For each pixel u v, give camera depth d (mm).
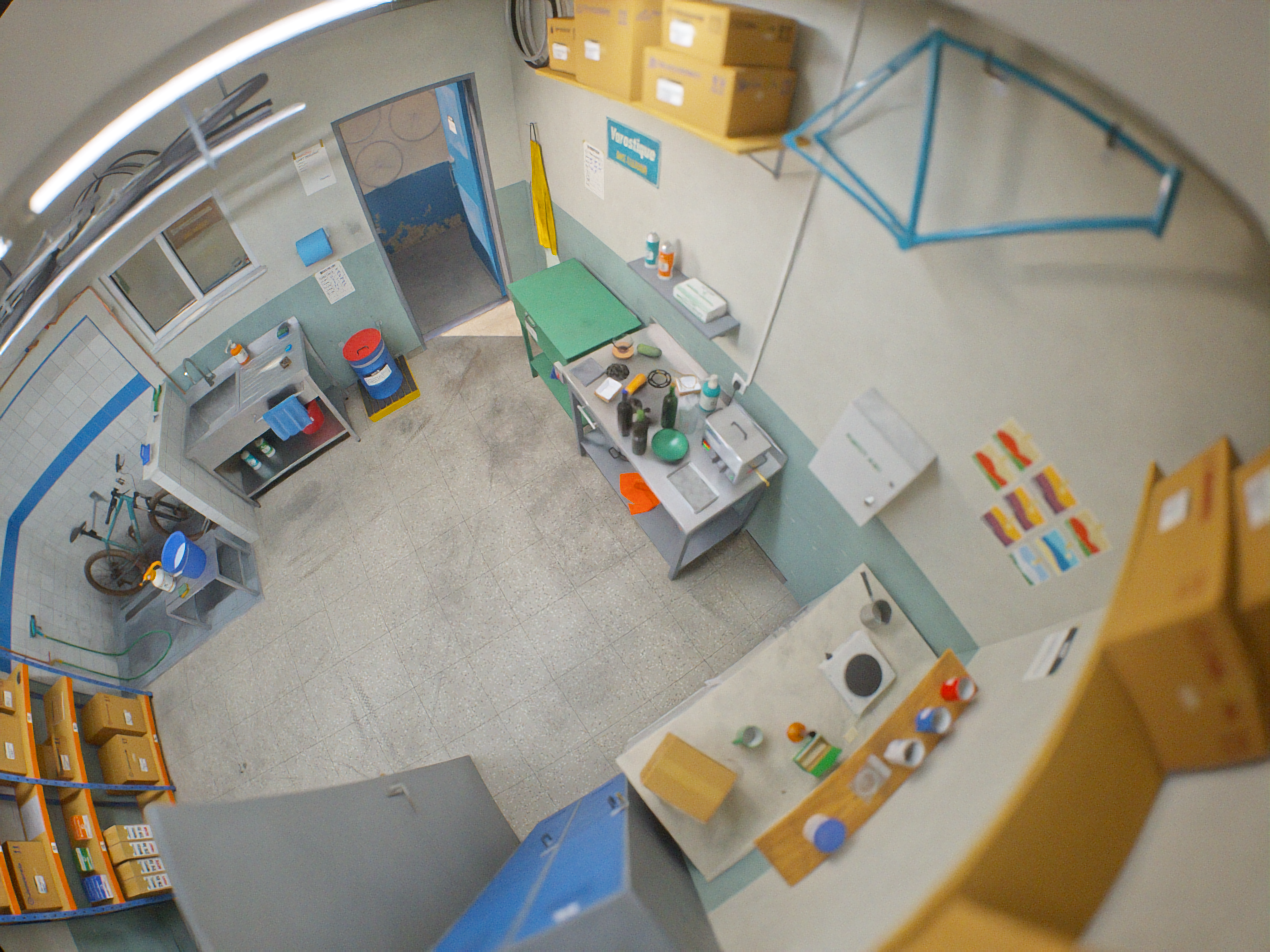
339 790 998
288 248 2135
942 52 533
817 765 1424
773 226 1387
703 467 2106
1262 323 261
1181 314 440
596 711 2367
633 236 2166
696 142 1421
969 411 1101
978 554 1286
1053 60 391
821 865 940
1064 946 130
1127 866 246
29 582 1284
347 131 2905
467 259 4203
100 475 1886
